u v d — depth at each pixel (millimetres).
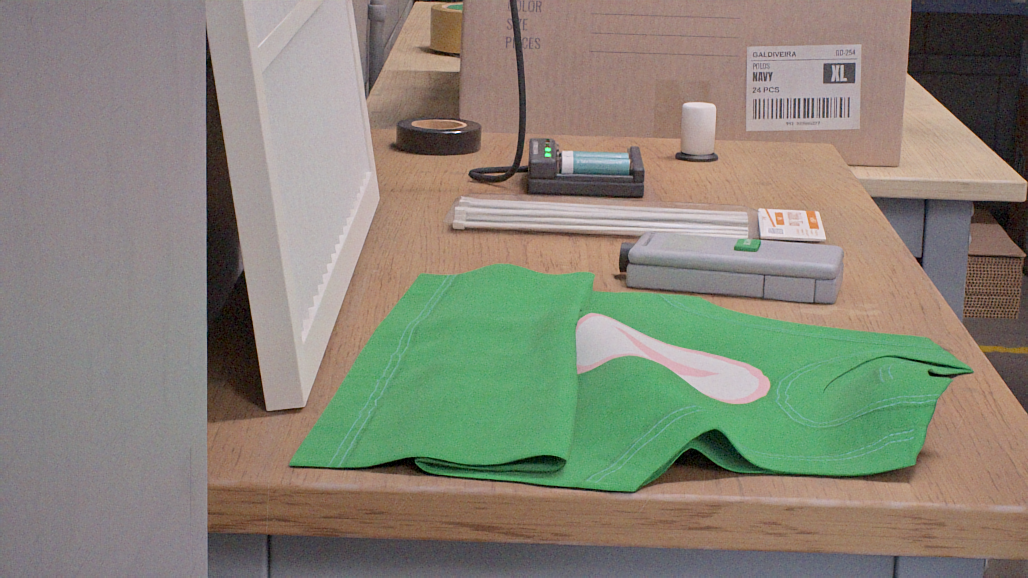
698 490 961
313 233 1184
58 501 459
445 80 2365
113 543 523
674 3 1910
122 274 523
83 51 470
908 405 1006
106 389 508
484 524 957
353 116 1444
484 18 1918
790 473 985
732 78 1925
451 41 2535
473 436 999
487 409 1037
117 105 510
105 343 505
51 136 441
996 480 987
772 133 1938
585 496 954
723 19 1912
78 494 480
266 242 1034
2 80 399
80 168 470
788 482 975
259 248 1034
